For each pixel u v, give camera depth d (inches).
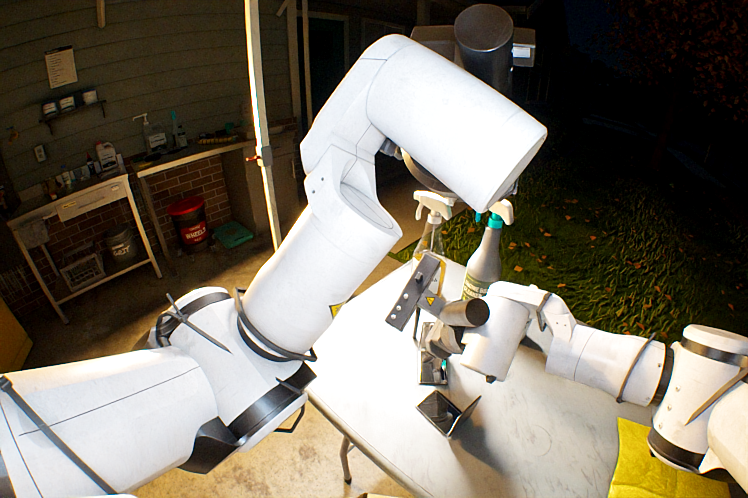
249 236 99.63
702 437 5.28
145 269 84.32
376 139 8.66
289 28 97.23
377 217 7.83
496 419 19.18
